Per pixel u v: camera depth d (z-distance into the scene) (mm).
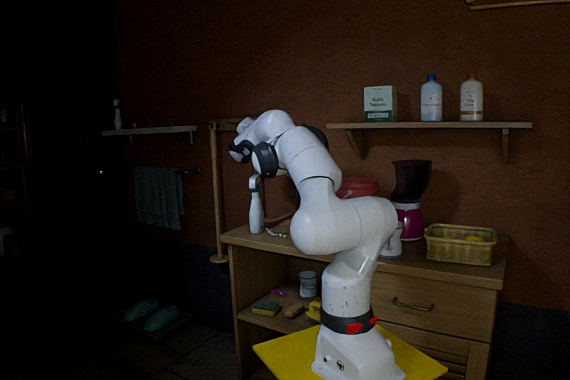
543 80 1154
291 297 1661
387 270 1103
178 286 2350
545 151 1188
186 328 2212
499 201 1296
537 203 1226
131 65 2261
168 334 2111
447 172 1381
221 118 1930
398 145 1466
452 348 1043
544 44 1131
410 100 1412
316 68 1600
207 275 2183
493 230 1115
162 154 2225
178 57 2030
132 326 2155
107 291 2732
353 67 1511
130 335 2126
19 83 3242
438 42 1319
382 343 808
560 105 1138
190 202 2157
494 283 942
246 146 1244
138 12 2157
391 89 1327
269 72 1730
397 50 1404
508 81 1215
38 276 3008
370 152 1534
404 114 1433
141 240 2485
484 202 1325
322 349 848
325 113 1613
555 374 1257
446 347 1052
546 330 1261
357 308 813
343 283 804
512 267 1303
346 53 1517
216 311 2195
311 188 833
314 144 911
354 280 802
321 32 1559
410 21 1358
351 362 775
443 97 1344
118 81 2357
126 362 1863
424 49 1350
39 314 2346
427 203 1441
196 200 2128
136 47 2211
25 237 3685
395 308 1122
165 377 1747
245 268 1555
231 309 2123
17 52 3189
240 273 1530
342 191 1297
